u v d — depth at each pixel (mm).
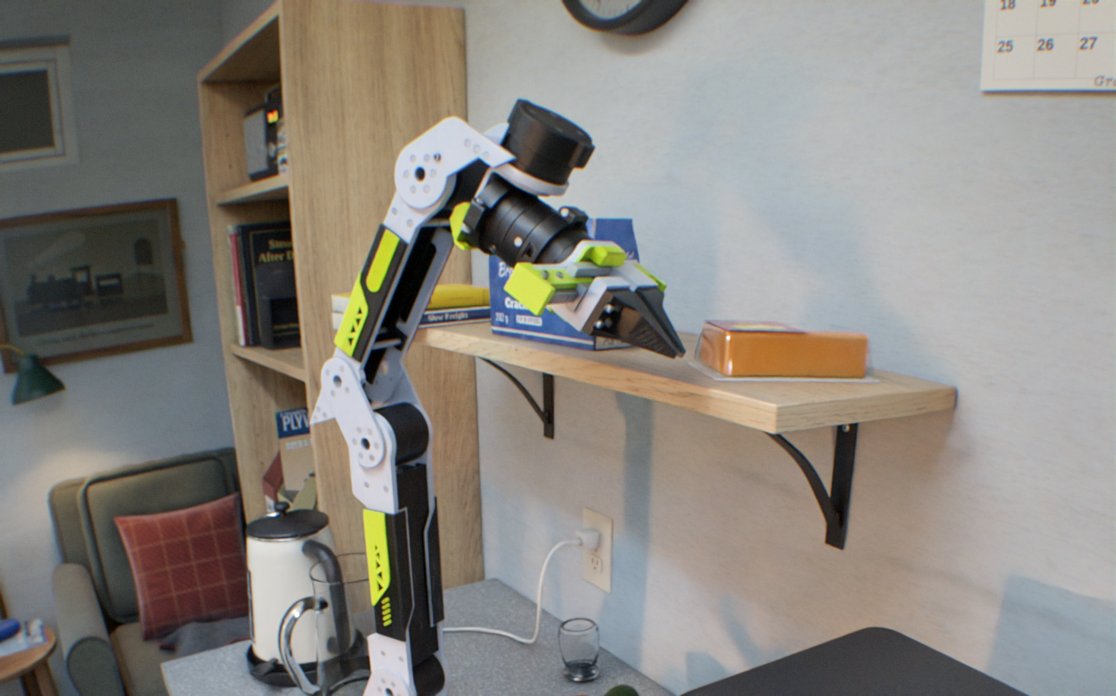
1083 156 556
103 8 2021
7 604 2590
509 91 1144
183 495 2530
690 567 1115
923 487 784
